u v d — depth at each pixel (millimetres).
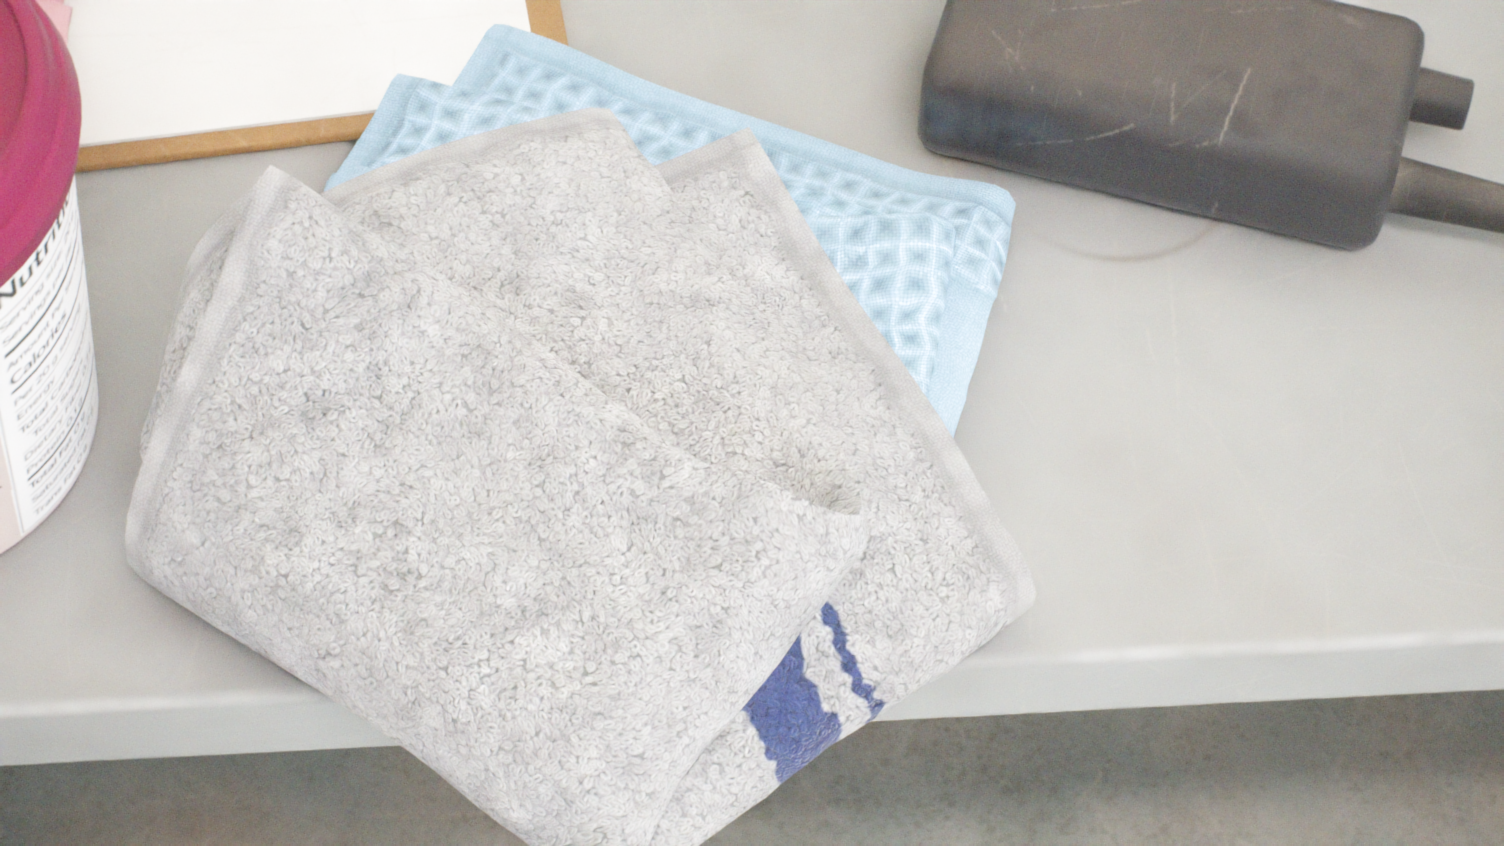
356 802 1513
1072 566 699
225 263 667
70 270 656
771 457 660
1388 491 713
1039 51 743
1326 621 692
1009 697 696
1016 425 721
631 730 636
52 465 686
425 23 782
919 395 689
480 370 658
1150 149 738
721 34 789
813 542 633
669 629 637
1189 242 754
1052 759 1538
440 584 646
